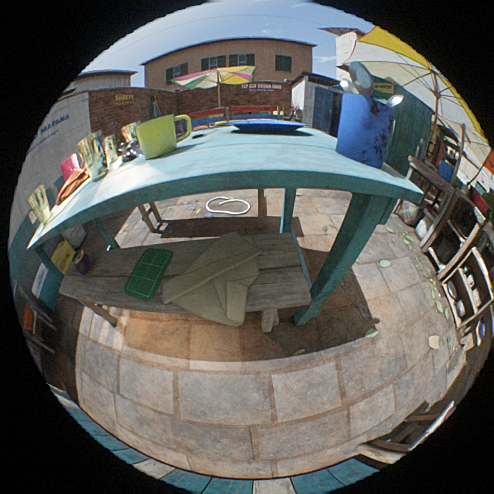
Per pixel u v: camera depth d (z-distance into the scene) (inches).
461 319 16.29
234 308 12.99
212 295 13.97
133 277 14.71
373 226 9.33
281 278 15.32
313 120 147.39
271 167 5.22
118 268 15.52
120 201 5.03
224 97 153.52
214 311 13.01
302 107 136.32
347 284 32.95
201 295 13.91
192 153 7.49
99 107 30.02
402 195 6.03
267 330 25.51
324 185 5.77
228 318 12.75
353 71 3.15
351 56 22.38
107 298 12.44
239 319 13.03
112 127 54.47
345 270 13.36
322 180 5.60
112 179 6.89
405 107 40.40
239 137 10.40
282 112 63.37
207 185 5.39
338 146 7.68
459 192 16.97
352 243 10.51
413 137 56.49
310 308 20.07
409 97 31.88
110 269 15.30
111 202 4.91
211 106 161.72
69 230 33.05
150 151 7.68
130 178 5.94
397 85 28.53
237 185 5.55
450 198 22.32
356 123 5.60
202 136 13.16
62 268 28.13
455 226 22.08
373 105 4.18
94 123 34.59
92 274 14.38
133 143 10.68
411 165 36.86
